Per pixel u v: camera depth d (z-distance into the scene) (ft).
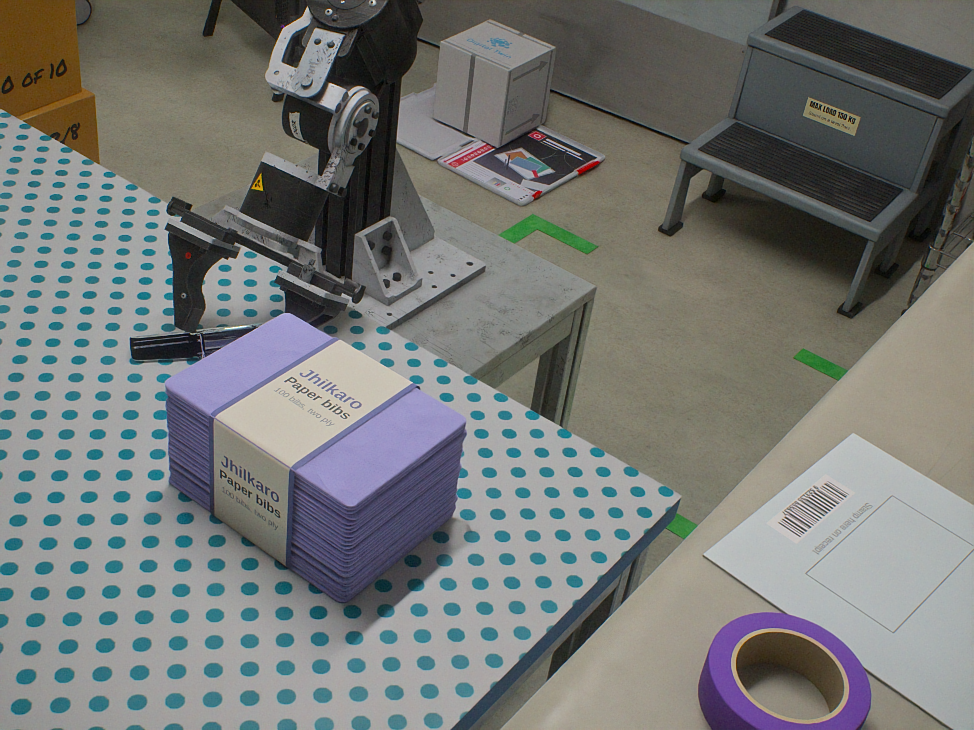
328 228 4.871
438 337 4.797
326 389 2.829
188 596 2.713
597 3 9.444
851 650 1.920
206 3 10.587
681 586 2.081
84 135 7.472
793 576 2.121
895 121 8.013
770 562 2.140
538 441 3.236
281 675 2.583
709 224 8.759
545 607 2.808
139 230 3.759
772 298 8.133
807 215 9.016
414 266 4.959
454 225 5.423
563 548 2.954
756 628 1.931
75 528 2.825
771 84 8.386
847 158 8.310
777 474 2.326
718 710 1.837
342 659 2.633
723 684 1.840
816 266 8.498
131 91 9.258
